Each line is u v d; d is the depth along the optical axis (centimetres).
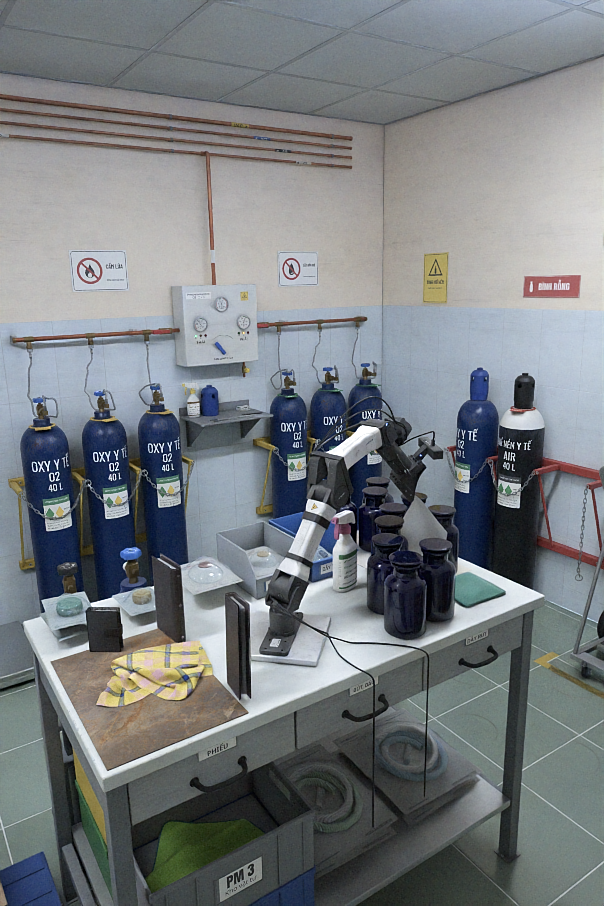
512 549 354.2
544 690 290.3
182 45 275.3
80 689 145.7
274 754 144.7
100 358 353.9
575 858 206.2
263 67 305.7
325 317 427.7
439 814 196.1
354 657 156.3
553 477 355.6
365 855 182.6
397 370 448.2
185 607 182.3
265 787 176.1
